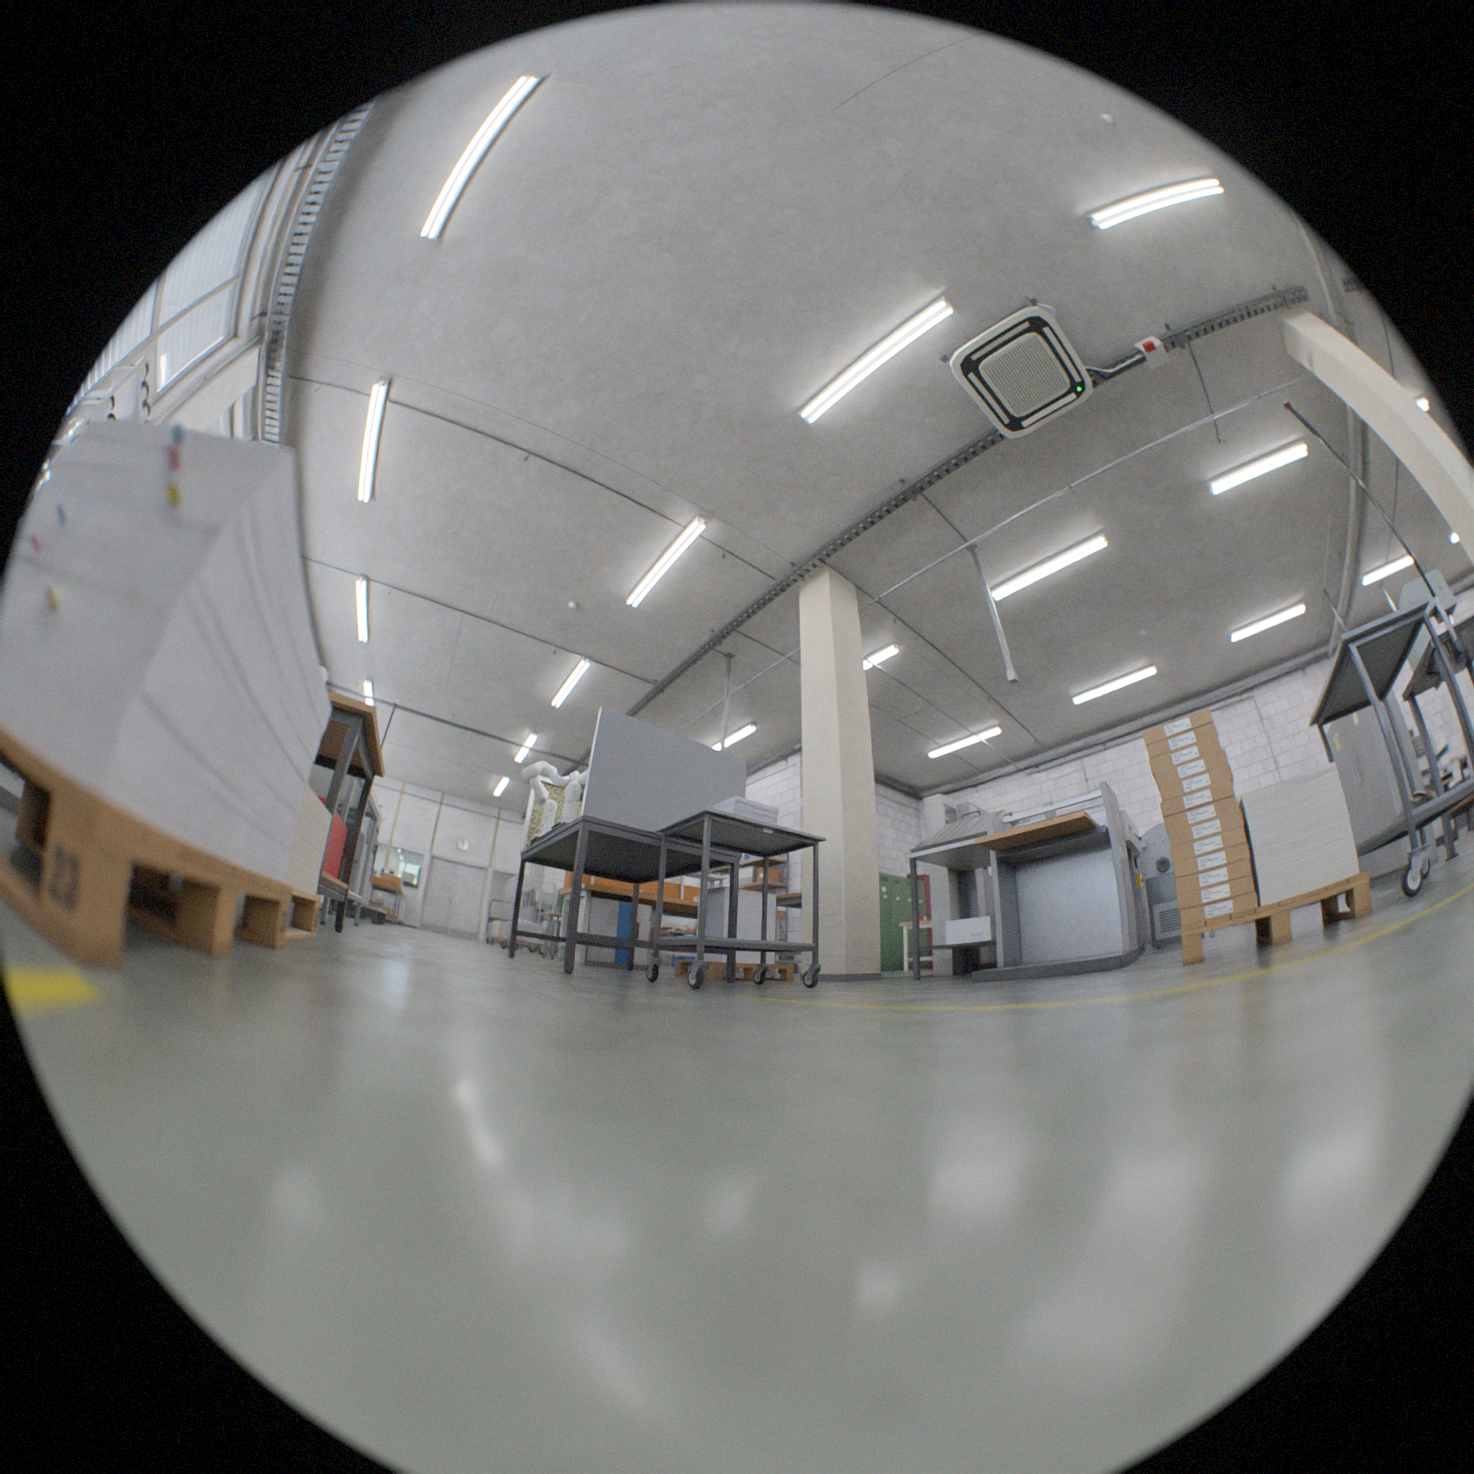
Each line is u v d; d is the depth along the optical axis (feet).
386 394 7.655
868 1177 0.617
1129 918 6.166
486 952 10.968
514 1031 1.690
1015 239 4.482
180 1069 0.250
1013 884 8.727
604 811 8.307
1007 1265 0.293
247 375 3.797
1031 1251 0.306
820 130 2.723
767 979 11.809
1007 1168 0.560
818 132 2.783
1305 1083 0.337
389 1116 0.556
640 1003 3.685
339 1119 0.454
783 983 9.746
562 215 4.444
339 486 10.091
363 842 15.008
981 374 7.717
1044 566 14.046
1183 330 4.519
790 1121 0.948
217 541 0.638
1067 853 8.097
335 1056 0.726
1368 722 3.833
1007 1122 0.784
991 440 9.836
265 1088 0.402
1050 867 8.315
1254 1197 0.177
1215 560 11.481
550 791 12.489
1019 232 4.261
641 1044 1.856
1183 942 3.472
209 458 0.551
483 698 24.107
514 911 10.763
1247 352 3.937
